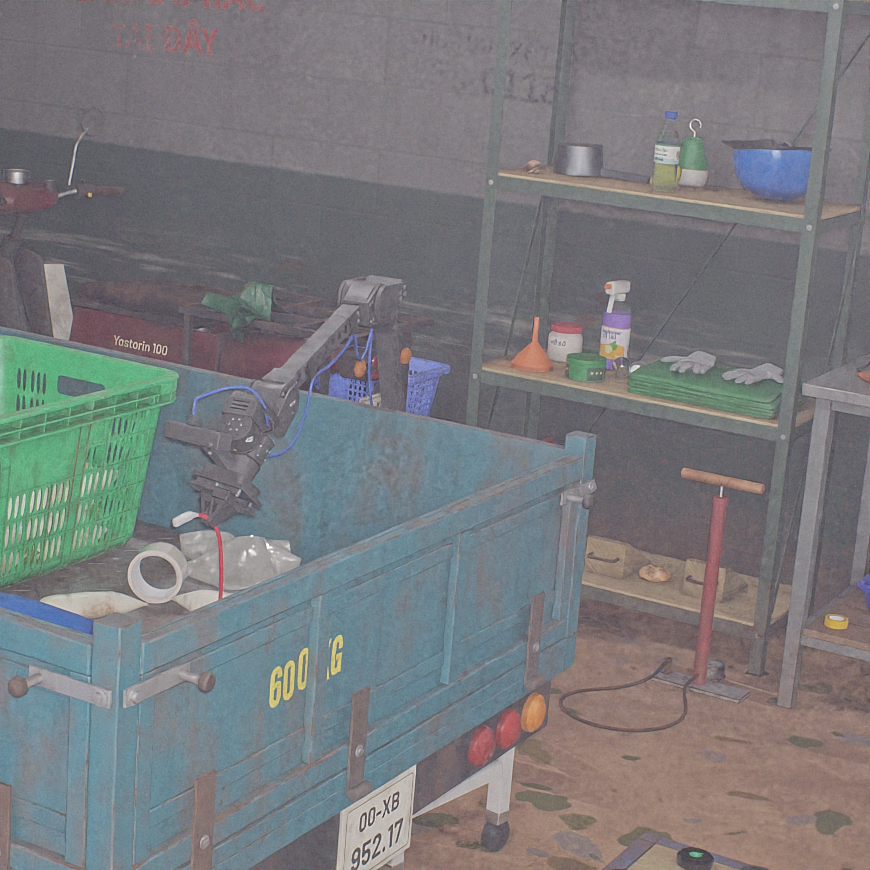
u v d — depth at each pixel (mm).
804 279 4851
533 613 3086
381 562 2627
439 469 3323
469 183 5759
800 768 4533
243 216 6197
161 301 5465
